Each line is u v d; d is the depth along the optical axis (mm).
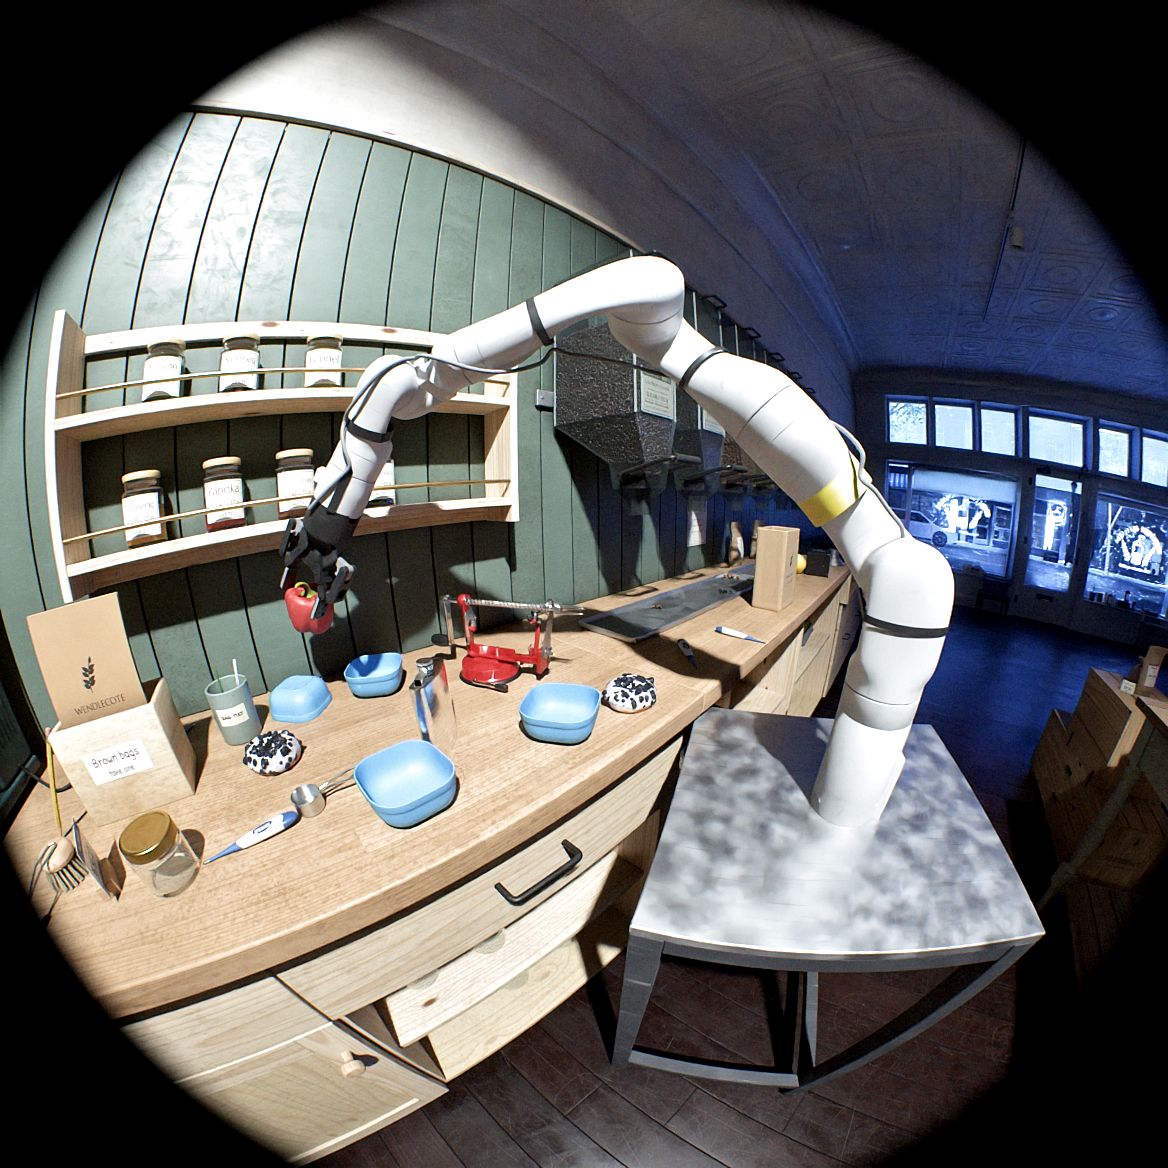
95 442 250
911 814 348
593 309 339
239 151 213
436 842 314
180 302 284
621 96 749
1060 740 914
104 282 166
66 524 211
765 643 791
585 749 473
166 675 400
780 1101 352
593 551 1105
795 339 2284
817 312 2726
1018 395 2807
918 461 4161
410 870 276
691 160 1125
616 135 787
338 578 448
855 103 597
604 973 779
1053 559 2952
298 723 478
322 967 225
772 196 1465
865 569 344
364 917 235
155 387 273
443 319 649
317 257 426
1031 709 1605
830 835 352
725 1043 537
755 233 1672
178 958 112
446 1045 473
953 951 171
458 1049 469
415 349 629
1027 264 1030
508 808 369
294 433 512
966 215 963
